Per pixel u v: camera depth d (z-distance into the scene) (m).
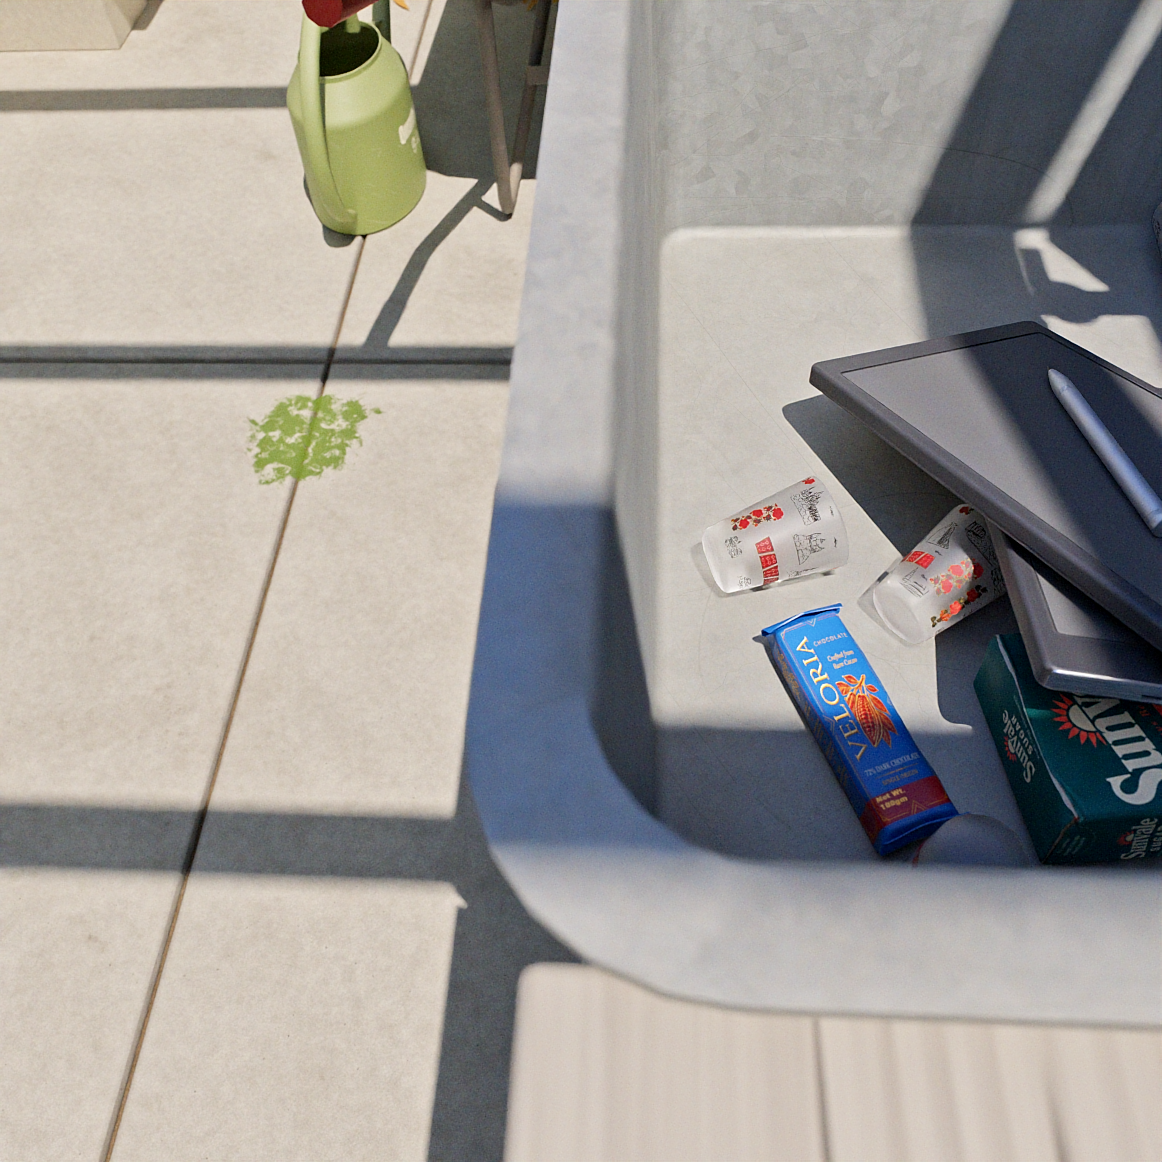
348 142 1.536
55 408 1.456
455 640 1.199
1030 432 0.486
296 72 1.539
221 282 1.607
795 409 0.583
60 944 1.010
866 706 0.445
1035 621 0.403
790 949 0.157
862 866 0.167
